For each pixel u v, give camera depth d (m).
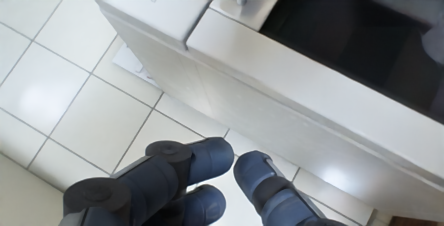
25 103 0.756
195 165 0.132
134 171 0.114
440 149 0.314
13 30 0.797
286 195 0.133
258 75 0.337
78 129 0.738
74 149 0.729
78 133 0.736
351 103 0.327
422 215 0.481
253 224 0.681
